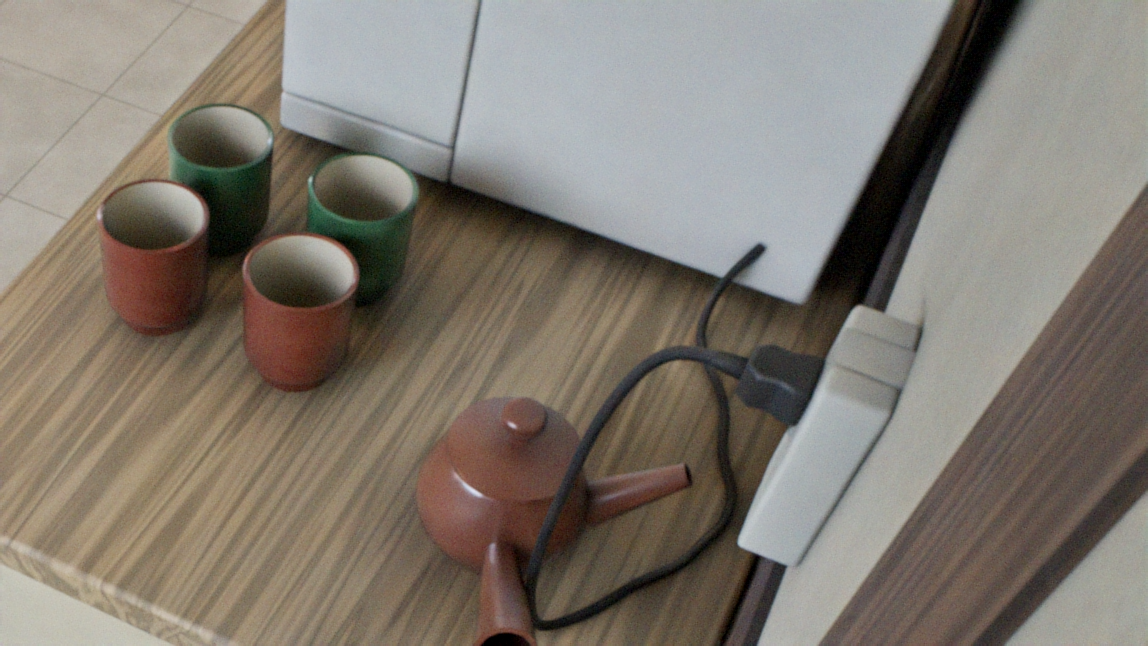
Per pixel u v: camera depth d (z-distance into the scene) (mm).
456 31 820
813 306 867
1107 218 290
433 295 869
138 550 754
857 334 504
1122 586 182
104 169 2166
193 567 748
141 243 849
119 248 781
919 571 296
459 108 861
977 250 464
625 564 752
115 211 815
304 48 882
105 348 840
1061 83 447
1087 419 220
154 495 776
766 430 808
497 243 897
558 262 887
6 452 792
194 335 847
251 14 2403
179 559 751
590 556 755
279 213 911
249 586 741
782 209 803
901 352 500
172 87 2285
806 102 748
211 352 839
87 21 2386
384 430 805
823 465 514
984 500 265
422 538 761
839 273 884
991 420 293
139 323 827
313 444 798
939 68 1008
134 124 2229
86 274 876
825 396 490
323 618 730
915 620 278
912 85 715
